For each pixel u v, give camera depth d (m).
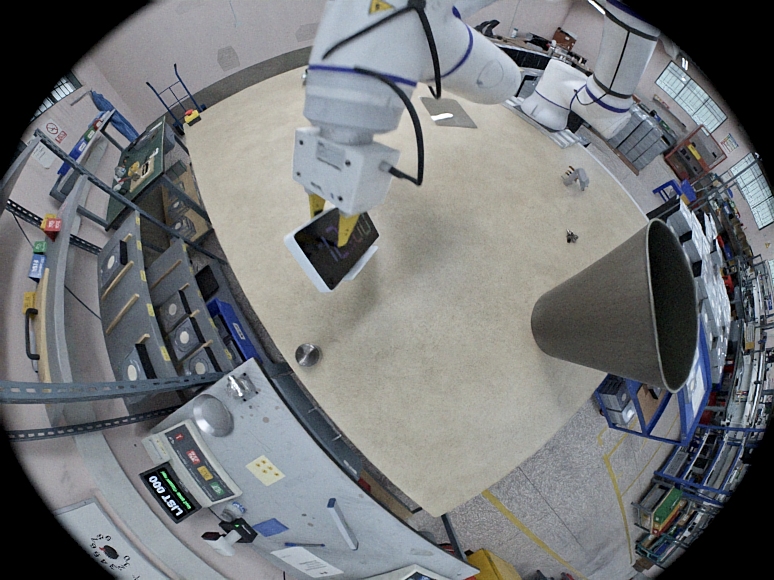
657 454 1.016
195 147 0.574
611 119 0.324
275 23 1.014
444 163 0.530
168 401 0.695
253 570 0.299
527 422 0.398
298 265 0.465
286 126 0.573
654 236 0.207
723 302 0.489
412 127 0.565
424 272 0.464
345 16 0.063
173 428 0.443
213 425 0.493
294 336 0.435
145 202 1.181
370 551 0.407
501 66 0.133
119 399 0.448
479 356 0.430
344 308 0.447
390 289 0.456
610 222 0.513
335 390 0.414
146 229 1.115
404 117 0.578
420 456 0.386
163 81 0.935
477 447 0.389
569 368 0.422
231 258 0.469
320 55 0.098
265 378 0.533
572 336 0.305
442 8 0.057
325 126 0.159
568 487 1.062
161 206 1.437
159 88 0.988
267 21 0.924
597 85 0.245
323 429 0.622
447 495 0.363
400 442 0.393
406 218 0.490
